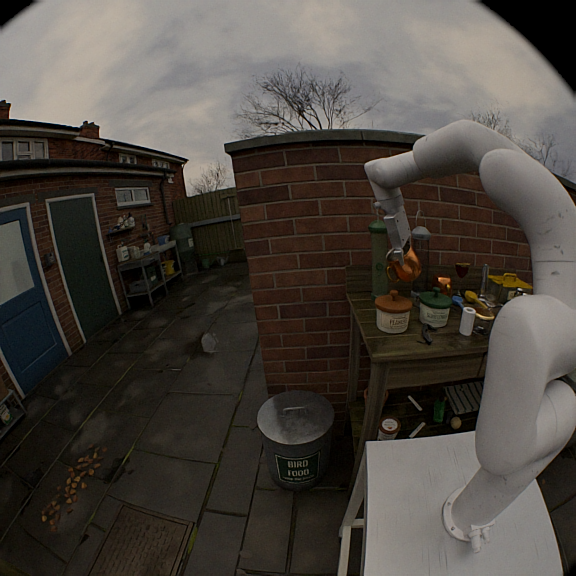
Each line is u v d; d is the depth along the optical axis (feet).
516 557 0.476
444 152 0.843
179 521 3.188
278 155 2.927
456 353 1.851
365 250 3.333
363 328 2.452
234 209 18.222
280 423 3.290
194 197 18.187
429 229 2.971
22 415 5.474
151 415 5.651
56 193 7.828
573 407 0.394
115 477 3.988
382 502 1.242
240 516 3.264
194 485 3.858
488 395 0.635
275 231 3.433
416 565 0.785
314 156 2.855
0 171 4.480
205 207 18.453
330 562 2.346
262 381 6.374
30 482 3.493
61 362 8.804
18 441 4.616
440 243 3.013
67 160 7.275
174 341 9.062
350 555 2.371
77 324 9.825
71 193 8.722
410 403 3.655
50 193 7.491
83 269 10.207
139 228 14.619
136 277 14.571
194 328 9.824
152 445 4.774
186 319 10.782
